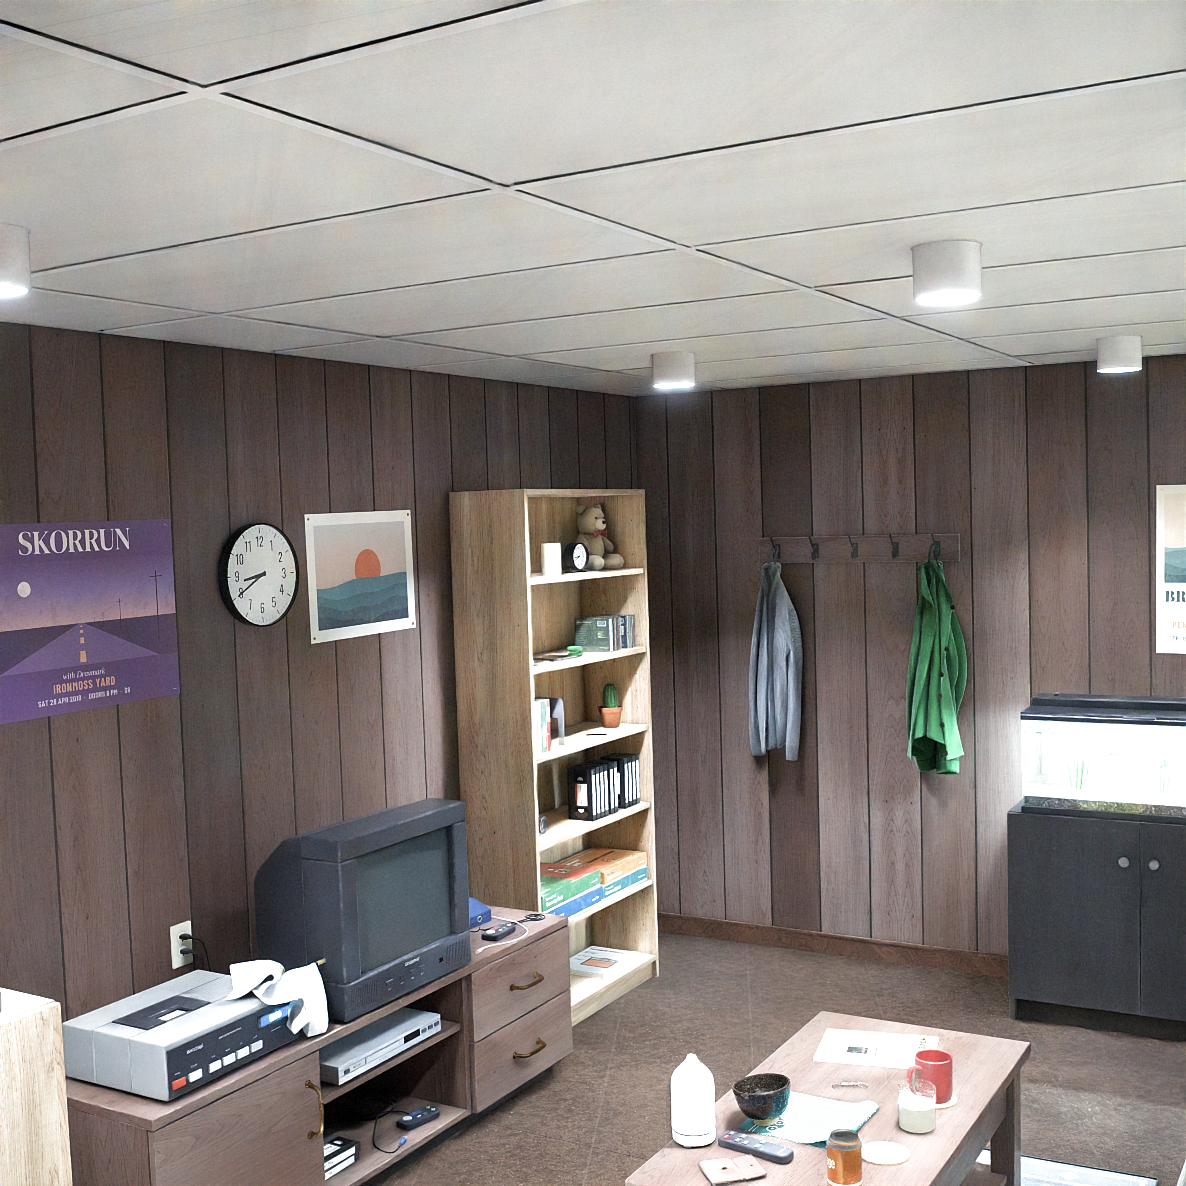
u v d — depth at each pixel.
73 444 3.398
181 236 2.385
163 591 3.642
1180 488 4.783
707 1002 5.040
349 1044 3.690
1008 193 2.252
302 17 1.376
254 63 1.508
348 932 3.508
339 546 4.240
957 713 5.229
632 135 1.850
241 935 3.885
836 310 3.526
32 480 3.296
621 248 2.626
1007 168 2.084
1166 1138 3.814
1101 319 3.842
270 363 3.985
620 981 5.131
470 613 4.679
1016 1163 3.360
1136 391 4.838
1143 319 3.863
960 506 5.174
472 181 2.061
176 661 3.681
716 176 2.087
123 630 3.529
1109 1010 4.575
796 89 1.667
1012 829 4.701
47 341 3.331
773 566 5.473
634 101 1.697
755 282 3.061
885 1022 3.559
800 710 5.494
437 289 3.028
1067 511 4.981
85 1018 3.215
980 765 5.197
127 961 3.539
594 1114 4.114
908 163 2.039
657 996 5.121
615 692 5.237
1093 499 4.934
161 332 3.528
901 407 5.264
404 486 4.513
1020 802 4.855
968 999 4.973
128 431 3.544
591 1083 4.344
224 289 2.927
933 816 5.300
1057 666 5.033
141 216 2.221
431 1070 4.045
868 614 5.381
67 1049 3.185
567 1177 3.720
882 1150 2.830
